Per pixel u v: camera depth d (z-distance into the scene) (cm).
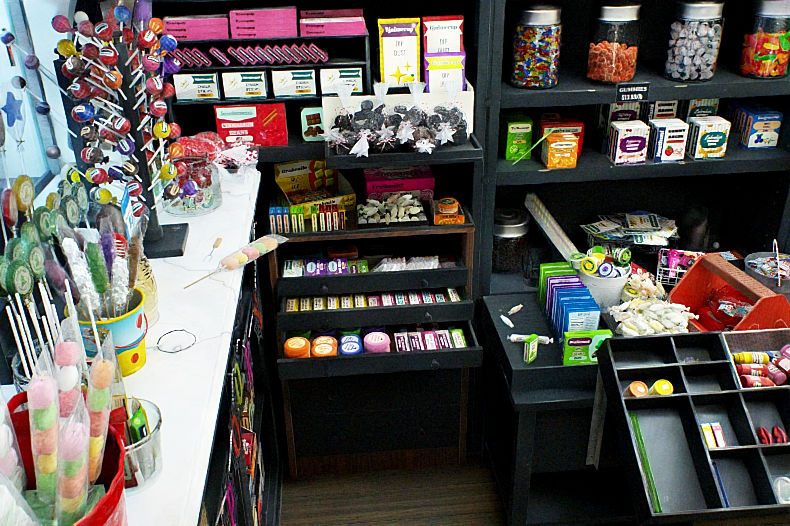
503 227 231.9
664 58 229.9
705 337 182.7
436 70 193.8
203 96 194.1
